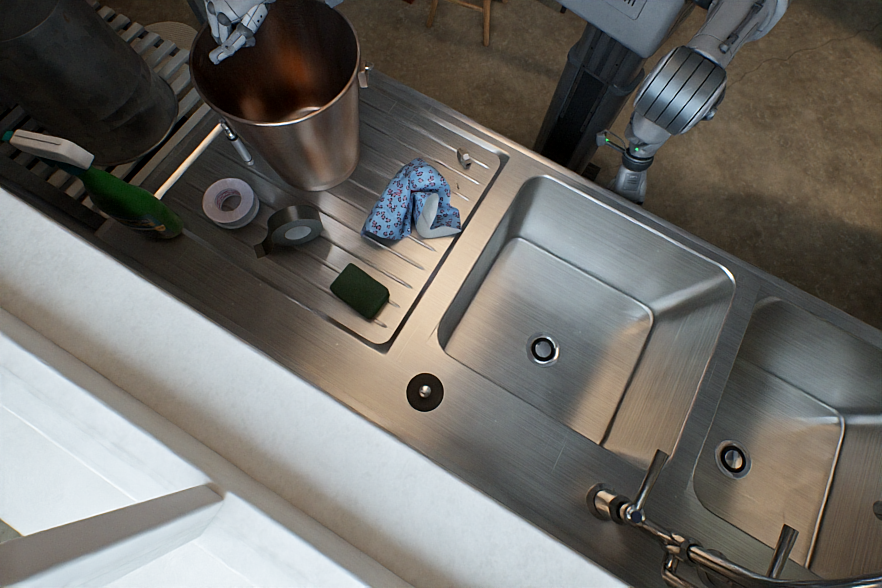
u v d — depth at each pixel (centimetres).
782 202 196.5
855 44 227.4
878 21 233.1
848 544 92.5
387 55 212.5
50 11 75.5
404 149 93.4
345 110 70.3
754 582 49.6
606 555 70.9
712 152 203.2
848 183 201.1
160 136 103.2
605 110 123.7
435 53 214.1
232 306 80.8
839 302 182.9
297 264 84.5
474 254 86.0
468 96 207.1
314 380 59.7
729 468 103.4
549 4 227.0
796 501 101.9
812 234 192.2
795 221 193.8
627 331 112.7
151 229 79.6
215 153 91.2
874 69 222.7
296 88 87.4
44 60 78.2
